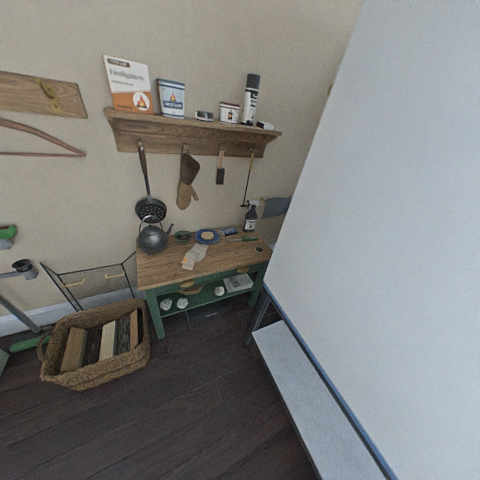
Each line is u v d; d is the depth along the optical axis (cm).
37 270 101.7
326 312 57.0
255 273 191.5
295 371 103.4
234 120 85.2
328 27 87.8
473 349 30.1
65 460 82.1
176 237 116.1
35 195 81.1
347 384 54.0
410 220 34.9
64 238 97.2
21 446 83.4
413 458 40.9
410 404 39.7
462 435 32.9
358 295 46.7
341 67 41.9
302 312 67.4
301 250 62.8
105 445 87.0
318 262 56.9
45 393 98.1
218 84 83.8
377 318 43.3
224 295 132.8
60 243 97.9
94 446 86.3
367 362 47.3
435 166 30.8
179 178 102.8
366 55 37.2
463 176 28.2
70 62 62.9
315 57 93.5
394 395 42.5
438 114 29.6
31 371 104.4
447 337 32.7
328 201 50.3
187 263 100.0
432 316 34.1
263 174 124.6
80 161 80.3
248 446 93.4
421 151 32.0
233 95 88.9
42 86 57.8
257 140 106.0
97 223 99.4
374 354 45.3
